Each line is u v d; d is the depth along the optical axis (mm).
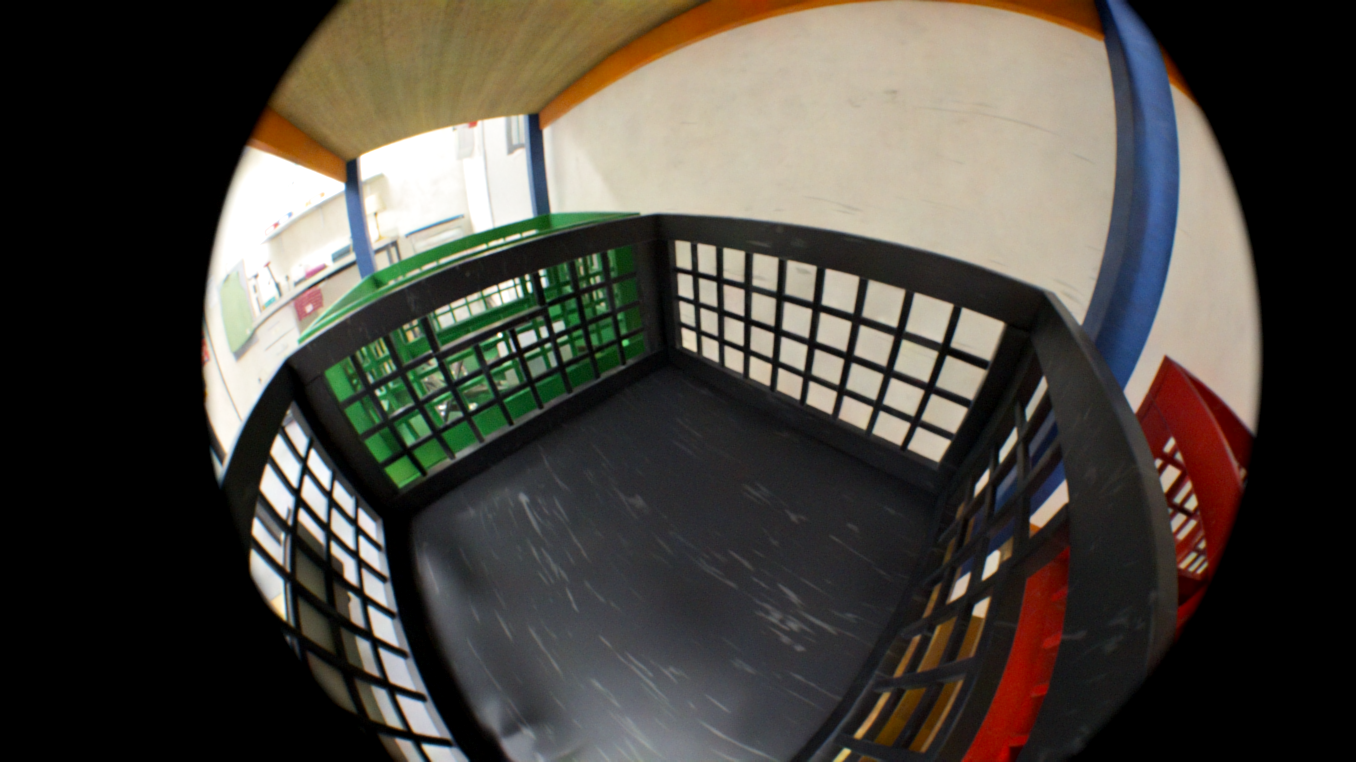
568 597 154
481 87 242
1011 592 54
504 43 162
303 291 778
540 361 336
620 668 118
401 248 1591
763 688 112
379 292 154
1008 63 95
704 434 297
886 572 172
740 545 200
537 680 97
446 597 124
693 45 241
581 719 82
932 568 145
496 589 145
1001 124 125
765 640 140
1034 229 142
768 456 273
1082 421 55
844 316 225
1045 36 58
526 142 487
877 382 283
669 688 111
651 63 285
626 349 392
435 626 99
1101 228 102
